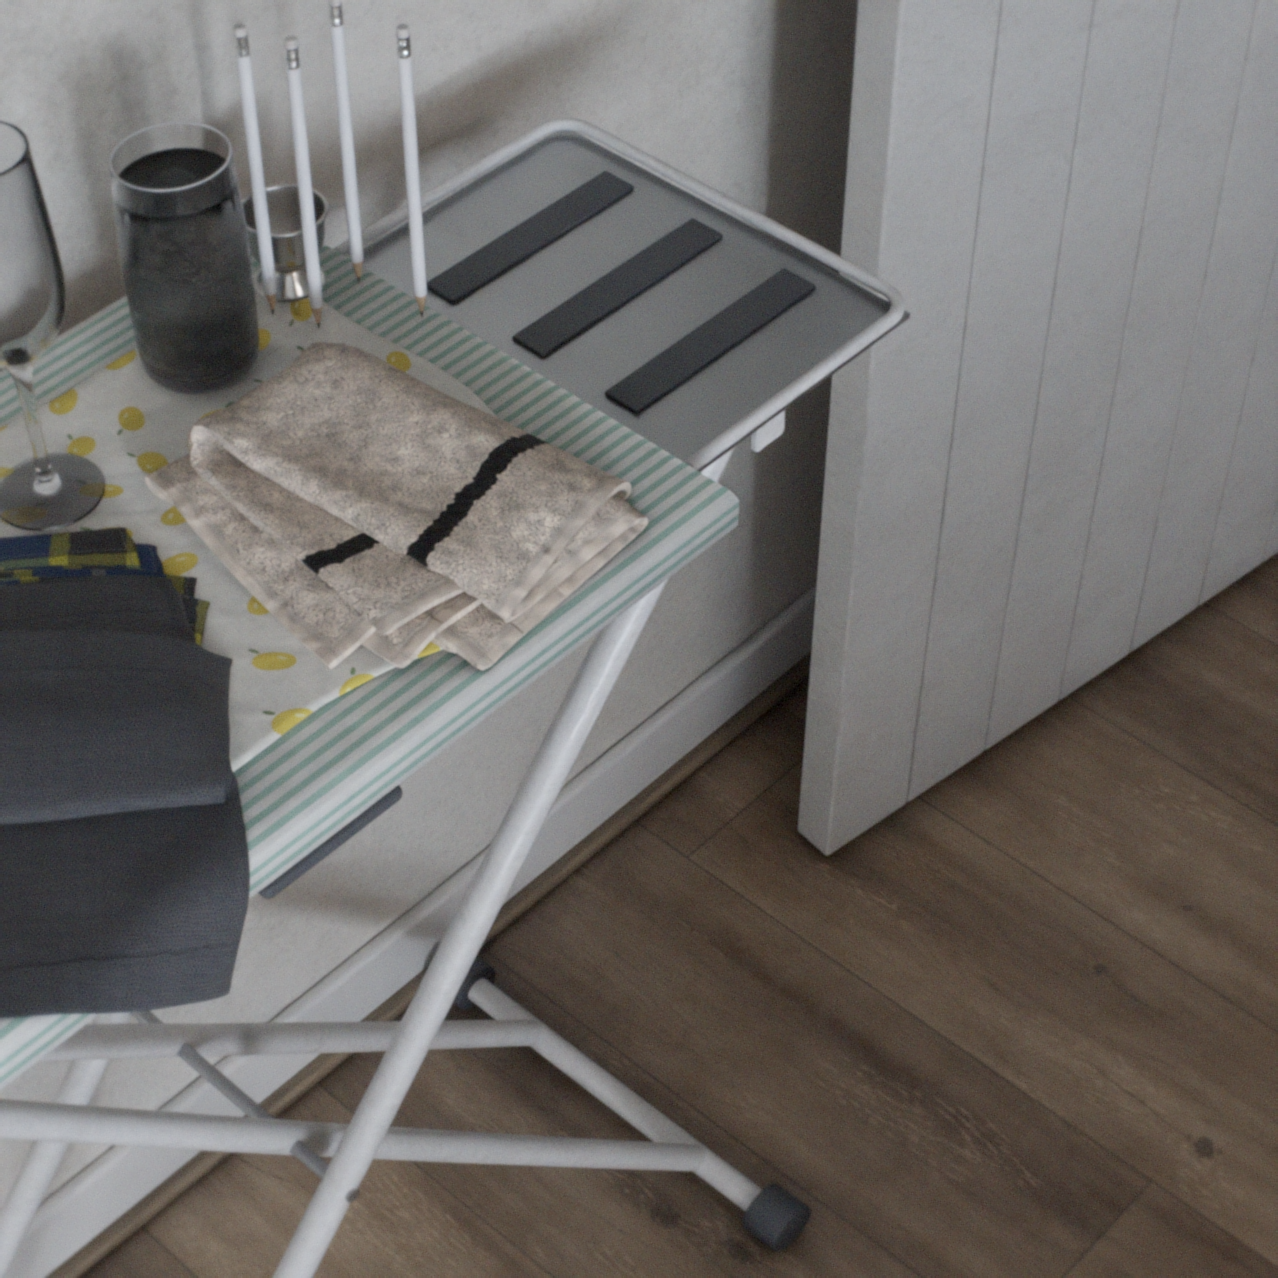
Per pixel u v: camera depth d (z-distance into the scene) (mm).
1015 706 2307
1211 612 2457
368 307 1395
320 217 1393
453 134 1625
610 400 1383
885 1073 2087
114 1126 1403
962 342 1888
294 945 1992
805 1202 2001
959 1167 2024
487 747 2063
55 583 1220
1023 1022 2123
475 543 1221
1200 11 1832
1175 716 2363
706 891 2219
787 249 1476
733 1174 1982
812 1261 1964
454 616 1213
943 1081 2082
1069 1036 2113
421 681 1202
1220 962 2166
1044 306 1931
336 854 1970
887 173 1698
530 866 2193
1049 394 2015
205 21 1403
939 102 1688
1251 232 2081
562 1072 2087
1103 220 1914
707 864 2240
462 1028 1951
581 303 1436
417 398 1283
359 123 1550
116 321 1387
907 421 1898
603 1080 2043
